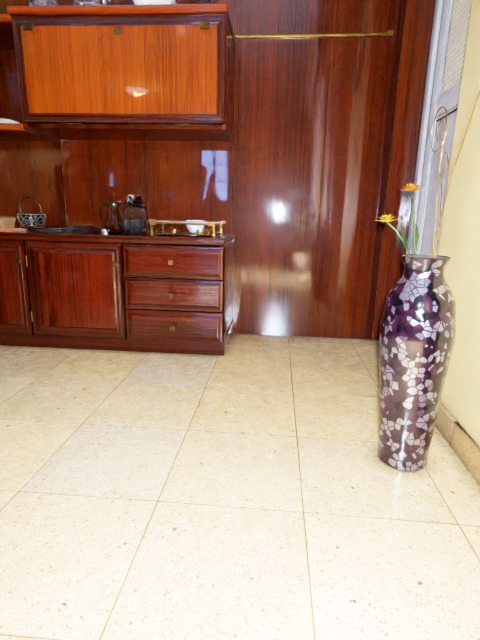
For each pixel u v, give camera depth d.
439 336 0.999
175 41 1.745
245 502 0.982
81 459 1.139
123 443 1.220
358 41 1.982
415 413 1.060
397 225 2.145
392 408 1.085
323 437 1.276
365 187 2.127
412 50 1.961
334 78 2.026
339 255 2.216
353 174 2.118
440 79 1.871
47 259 1.913
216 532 0.888
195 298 1.891
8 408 1.423
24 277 1.930
